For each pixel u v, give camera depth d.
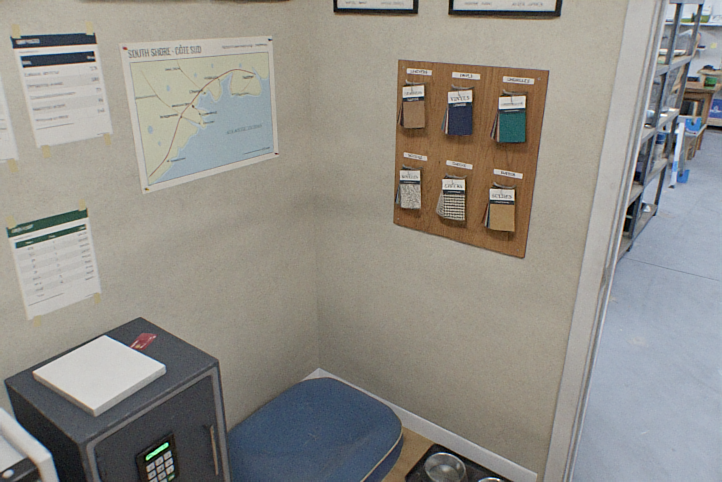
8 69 1.354
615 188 1.630
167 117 1.738
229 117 1.935
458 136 1.886
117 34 1.550
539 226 1.824
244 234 2.131
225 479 1.754
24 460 1.122
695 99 6.918
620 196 1.649
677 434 2.480
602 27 1.531
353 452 2.127
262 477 2.004
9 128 1.386
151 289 1.845
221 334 2.159
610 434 2.476
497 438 2.212
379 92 2.039
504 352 2.063
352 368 2.611
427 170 2.003
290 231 2.345
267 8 1.959
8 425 1.197
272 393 2.510
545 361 1.969
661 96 3.898
